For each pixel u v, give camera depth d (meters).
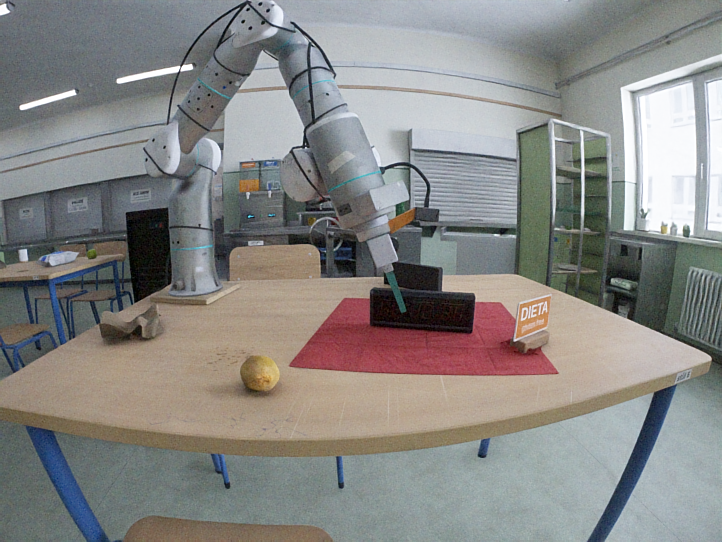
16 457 0.899
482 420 0.329
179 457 1.174
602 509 0.828
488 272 2.431
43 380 0.341
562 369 0.424
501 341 0.542
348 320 0.669
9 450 0.922
